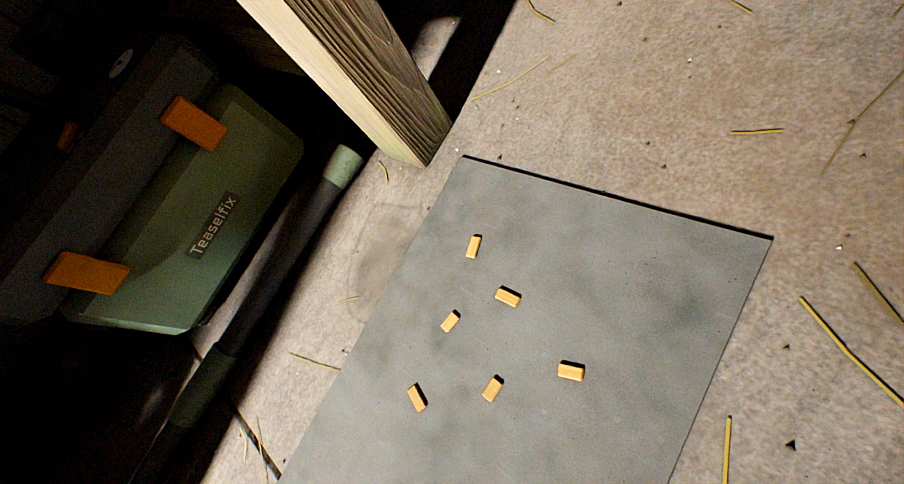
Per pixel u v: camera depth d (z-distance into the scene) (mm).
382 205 477
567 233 351
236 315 472
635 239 322
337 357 421
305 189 561
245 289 538
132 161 390
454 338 363
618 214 336
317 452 384
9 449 659
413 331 386
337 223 502
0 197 413
